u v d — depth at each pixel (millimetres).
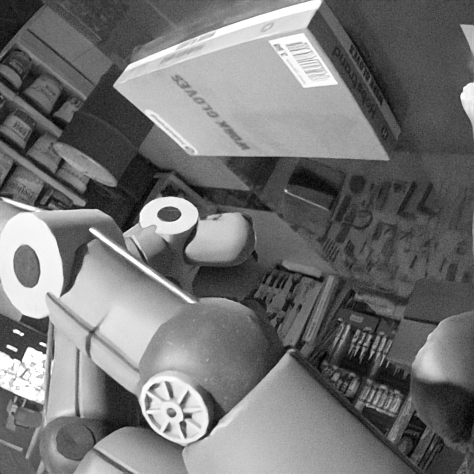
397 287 641
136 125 2275
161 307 96
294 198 432
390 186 377
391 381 3961
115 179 2286
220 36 259
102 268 100
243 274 192
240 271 192
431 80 229
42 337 4116
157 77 318
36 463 4256
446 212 362
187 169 3837
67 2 324
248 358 84
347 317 4121
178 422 78
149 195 4025
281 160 444
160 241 159
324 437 78
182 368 81
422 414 224
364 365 4264
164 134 3309
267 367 86
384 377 4037
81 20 350
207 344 84
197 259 169
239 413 78
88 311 95
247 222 174
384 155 268
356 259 618
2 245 103
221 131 357
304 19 199
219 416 79
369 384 3719
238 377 81
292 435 77
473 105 185
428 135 281
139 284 101
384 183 378
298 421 79
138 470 85
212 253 167
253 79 262
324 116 263
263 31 221
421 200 369
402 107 269
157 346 87
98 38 373
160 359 85
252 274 194
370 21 212
